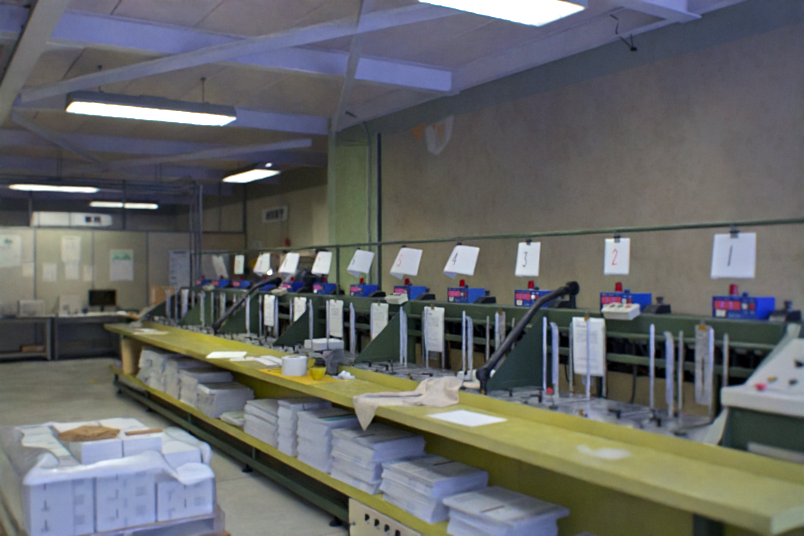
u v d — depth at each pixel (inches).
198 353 236.58
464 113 246.25
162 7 185.45
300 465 177.57
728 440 98.96
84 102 229.06
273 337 261.70
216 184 577.62
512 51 222.97
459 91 248.45
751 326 116.24
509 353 149.46
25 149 402.53
